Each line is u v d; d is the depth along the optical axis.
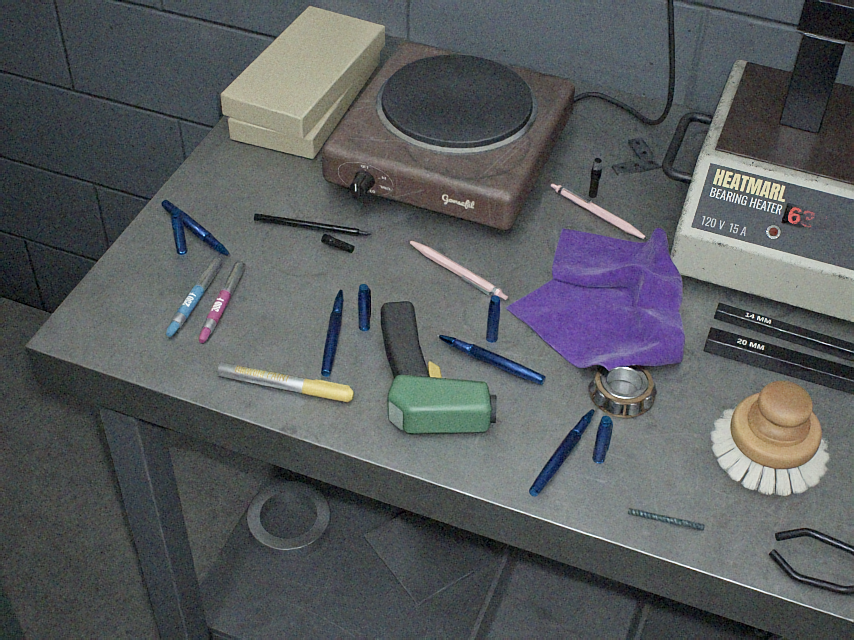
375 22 1.718
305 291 1.336
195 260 1.367
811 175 1.299
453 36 1.684
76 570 2.096
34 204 2.301
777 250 1.288
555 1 1.587
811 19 1.261
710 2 1.505
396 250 1.386
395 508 1.936
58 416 2.336
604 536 1.119
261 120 1.482
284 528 1.905
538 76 1.517
